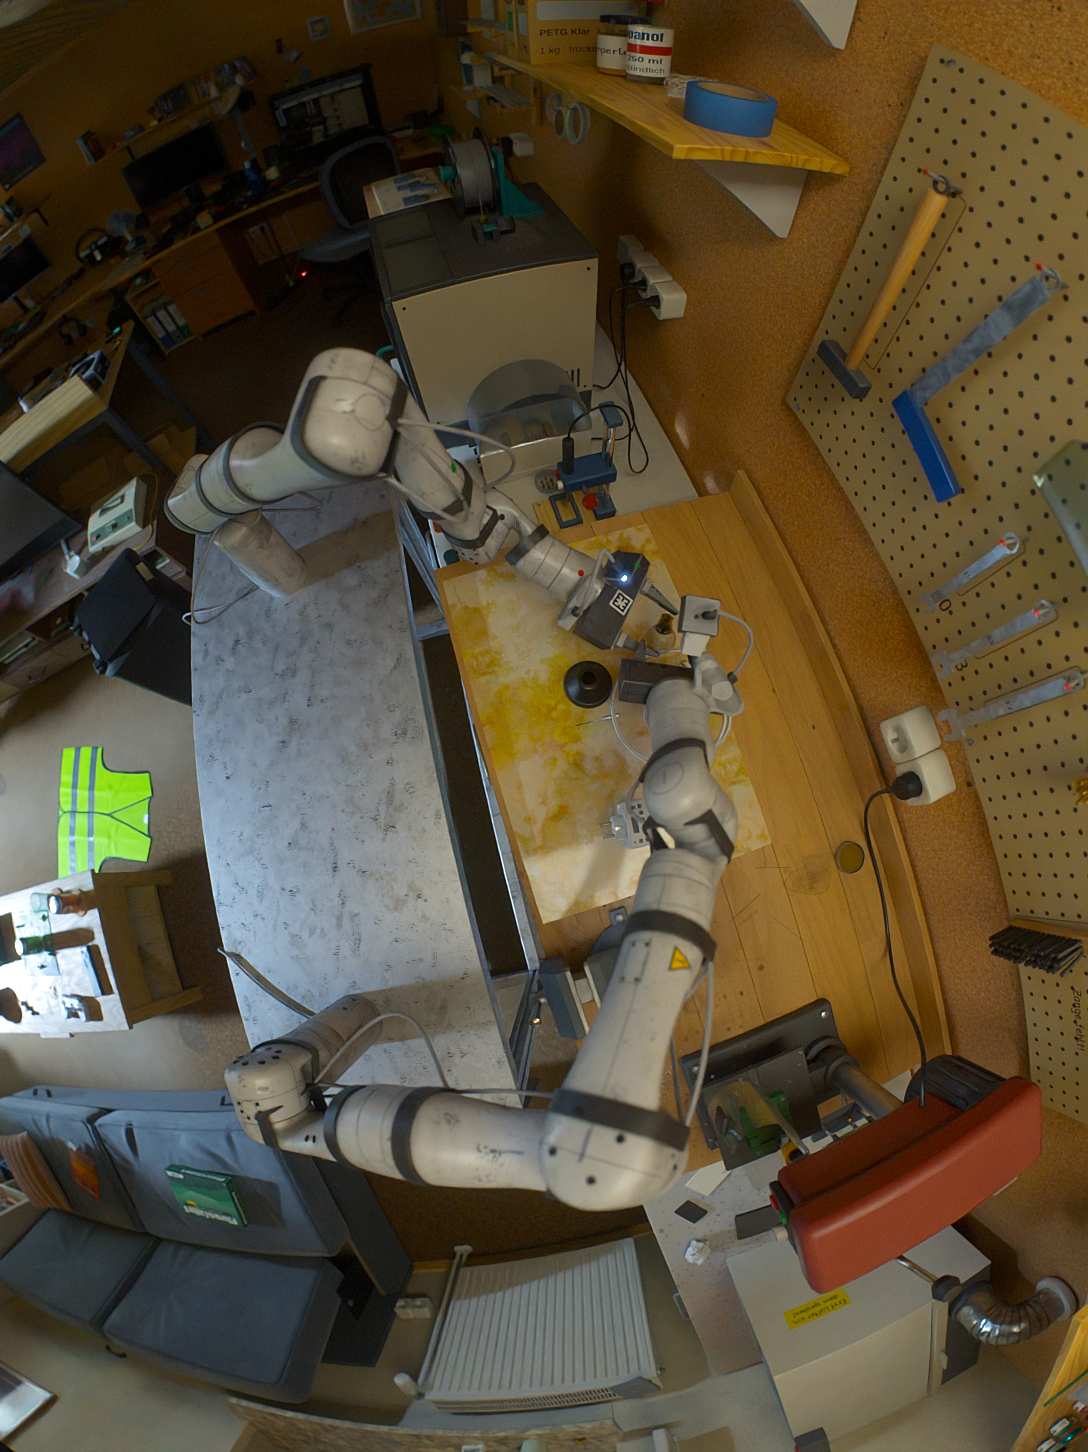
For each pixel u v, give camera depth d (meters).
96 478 1.636
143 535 1.457
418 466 0.496
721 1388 0.551
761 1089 0.627
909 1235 0.292
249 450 0.425
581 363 1.003
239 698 0.849
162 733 1.790
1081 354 0.222
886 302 0.365
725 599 0.907
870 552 0.649
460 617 0.902
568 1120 0.291
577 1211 1.388
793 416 0.693
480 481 1.141
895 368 0.436
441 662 1.834
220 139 1.487
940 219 0.269
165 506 0.573
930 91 0.165
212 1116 1.163
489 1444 0.424
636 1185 0.249
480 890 1.662
